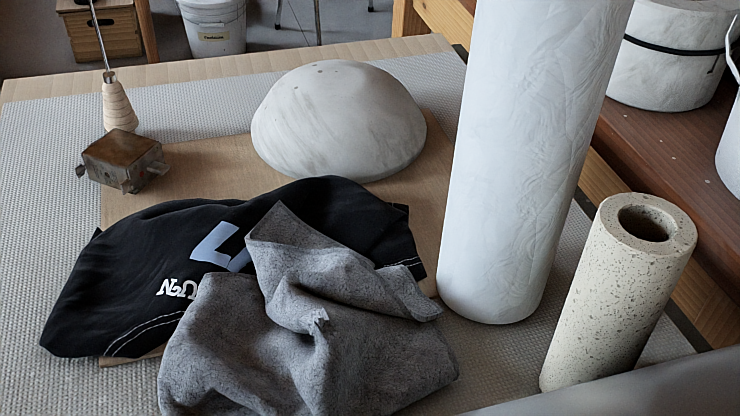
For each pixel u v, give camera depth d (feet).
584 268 1.167
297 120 1.886
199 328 1.393
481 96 1.199
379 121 1.895
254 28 8.889
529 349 1.505
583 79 1.119
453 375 1.390
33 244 1.708
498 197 1.297
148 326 1.467
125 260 1.626
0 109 2.241
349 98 1.909
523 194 1.279
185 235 1.580
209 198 1.850
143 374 1.423
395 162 1.927
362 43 2.680
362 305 1.445
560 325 1.293
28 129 2.091
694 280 2.347
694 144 2.328
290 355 1.378
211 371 1.299
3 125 2.104
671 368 1.143
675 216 1.115
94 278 1.575
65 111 2.174
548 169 1.241
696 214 2.052
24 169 1.939
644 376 1.126
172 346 1.349
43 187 1.881
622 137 2.350
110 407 1.361
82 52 7.989
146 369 1.433
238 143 2.051
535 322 1.565
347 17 9.229
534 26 1.058
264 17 9.148
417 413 1.372
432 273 1.660
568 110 1.156
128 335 1.448
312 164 1.878
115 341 1.431
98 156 1.821
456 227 1.426
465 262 1.452
